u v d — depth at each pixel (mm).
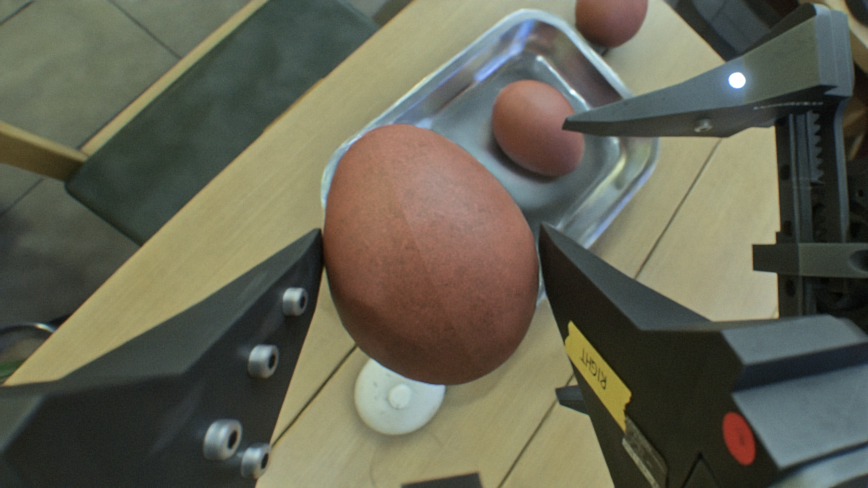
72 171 435
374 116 296
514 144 281
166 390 54
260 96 500
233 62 497
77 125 776
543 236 124
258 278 84
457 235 99
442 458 272
